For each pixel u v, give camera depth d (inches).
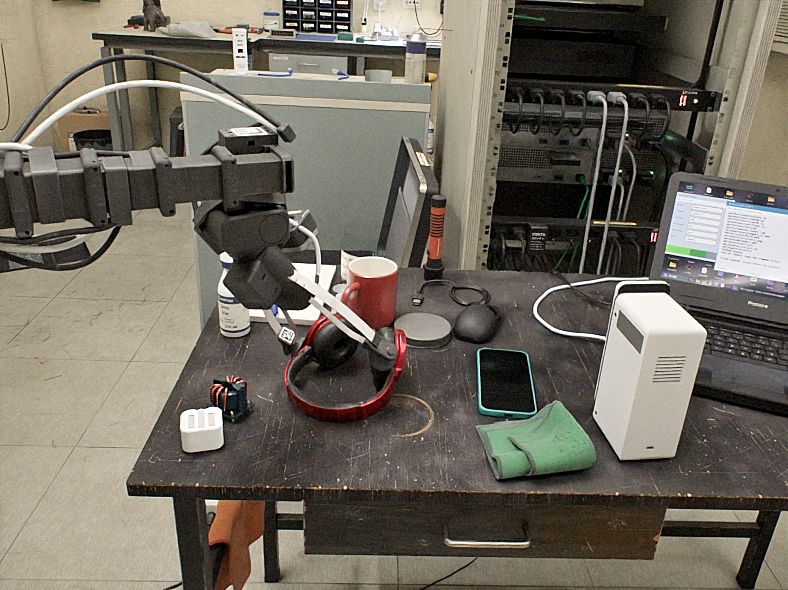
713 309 44.13
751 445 33.25
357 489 29.06
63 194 21.90
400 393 35.66
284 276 30.25
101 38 133.21
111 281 112.51
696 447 32.87
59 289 108.88
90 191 22.00
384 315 41.28
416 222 56.54
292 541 64.36
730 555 65.73
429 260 48.07
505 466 29.70
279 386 35.64
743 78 54.14
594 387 37.19
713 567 64.26
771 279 43.63
